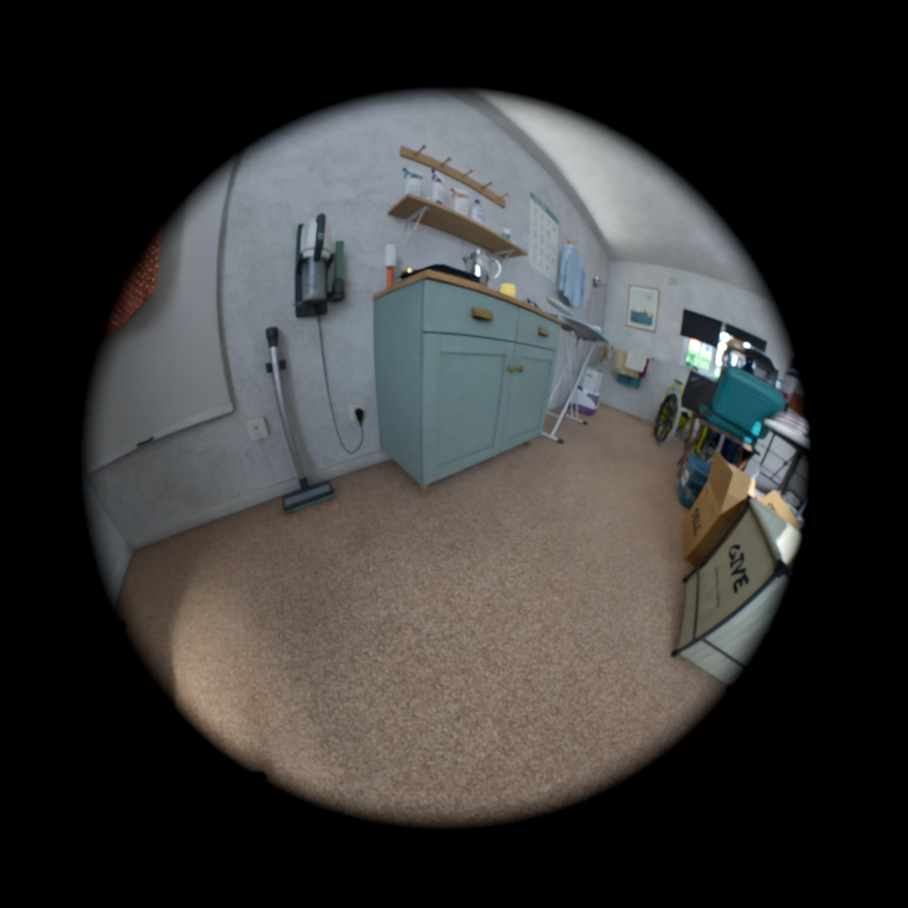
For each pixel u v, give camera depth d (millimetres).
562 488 1004
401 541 709
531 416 1181
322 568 575
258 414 666
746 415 516
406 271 706
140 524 339
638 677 251
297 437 815
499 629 455
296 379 719
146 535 360
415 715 265
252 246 358
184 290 256
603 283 2133
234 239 296
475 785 118
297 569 552
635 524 756
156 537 405
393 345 721
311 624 415
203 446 536
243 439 654
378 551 663
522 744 193
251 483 733
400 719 253
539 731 213
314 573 554
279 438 762
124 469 262
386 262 648
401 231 656
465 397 789
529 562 643
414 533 744
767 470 796
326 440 913
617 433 1822
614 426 2020
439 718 261
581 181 733
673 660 241
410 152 393
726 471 406
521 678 336
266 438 722
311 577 540
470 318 638
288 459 821
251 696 193
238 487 693
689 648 222
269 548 594
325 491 843
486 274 681
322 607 466
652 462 1309
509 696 300
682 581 454
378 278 727
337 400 873
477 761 170
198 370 418
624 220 996
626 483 1048
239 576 466
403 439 858
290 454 820
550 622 457
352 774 118
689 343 1634
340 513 797
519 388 991
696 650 202
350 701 270
